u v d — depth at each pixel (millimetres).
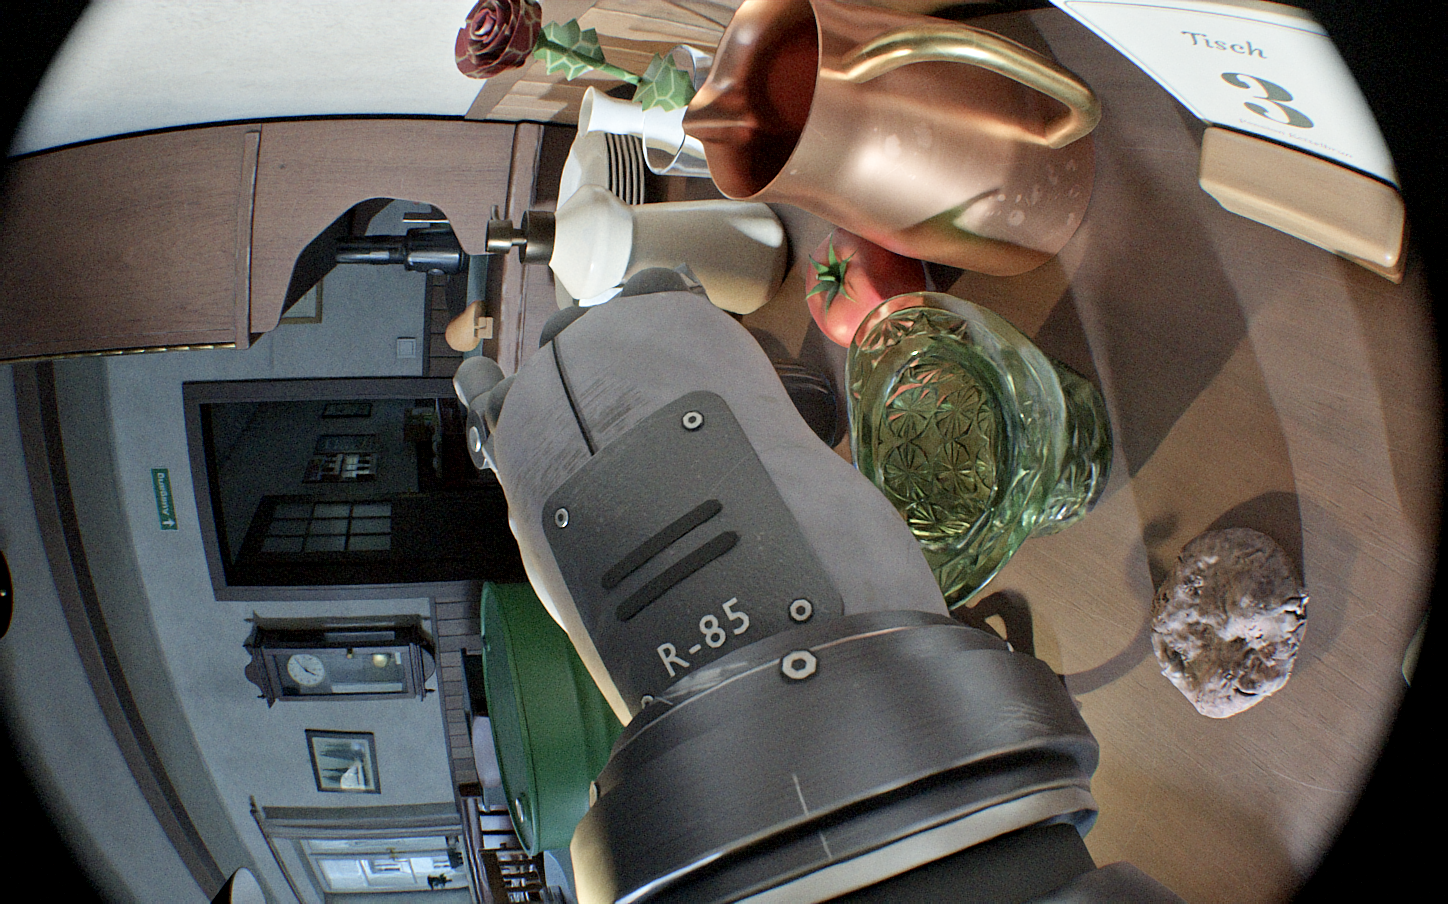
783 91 231
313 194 821
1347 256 109
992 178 186
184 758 2490
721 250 380
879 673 57
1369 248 91
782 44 213
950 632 67
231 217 775
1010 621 249
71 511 1557
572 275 365
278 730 2878
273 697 2653
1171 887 154
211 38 323
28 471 1358
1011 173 185
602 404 104
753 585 84
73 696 1482
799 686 61
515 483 112
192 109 592
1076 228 210
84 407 1846
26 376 1279
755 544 86
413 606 2984
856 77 160
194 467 2320
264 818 2899
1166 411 184
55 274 648
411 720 3184
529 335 1025
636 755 65
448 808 3484
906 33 135
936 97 171
